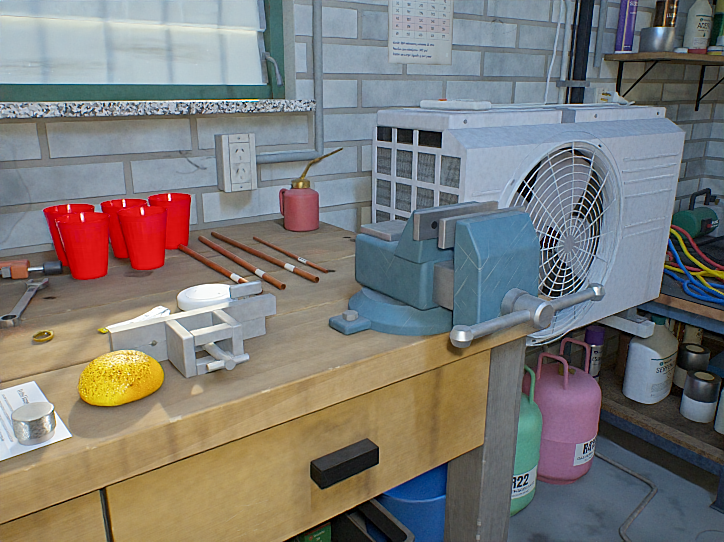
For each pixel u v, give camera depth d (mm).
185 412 534
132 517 545
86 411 535
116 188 1115
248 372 609
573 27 1753
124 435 501
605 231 1425
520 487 1640
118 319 744
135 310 774
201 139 1188
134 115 1103
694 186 2460
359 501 721
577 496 1789
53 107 992
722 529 1659
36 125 1014
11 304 793
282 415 593
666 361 1964
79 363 632
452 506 933
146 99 1154
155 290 849
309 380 602
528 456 1621
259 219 1308
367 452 674
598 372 2096
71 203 1076
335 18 1299
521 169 1159
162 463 526
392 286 722
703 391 1865
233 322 621
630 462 1952
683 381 2101
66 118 1038
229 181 1198
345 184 1421
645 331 1528
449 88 1542
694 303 1682
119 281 887
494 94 1644
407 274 695
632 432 1928
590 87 1889
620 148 1344
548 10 1690
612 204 1390
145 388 547
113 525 536
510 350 829
